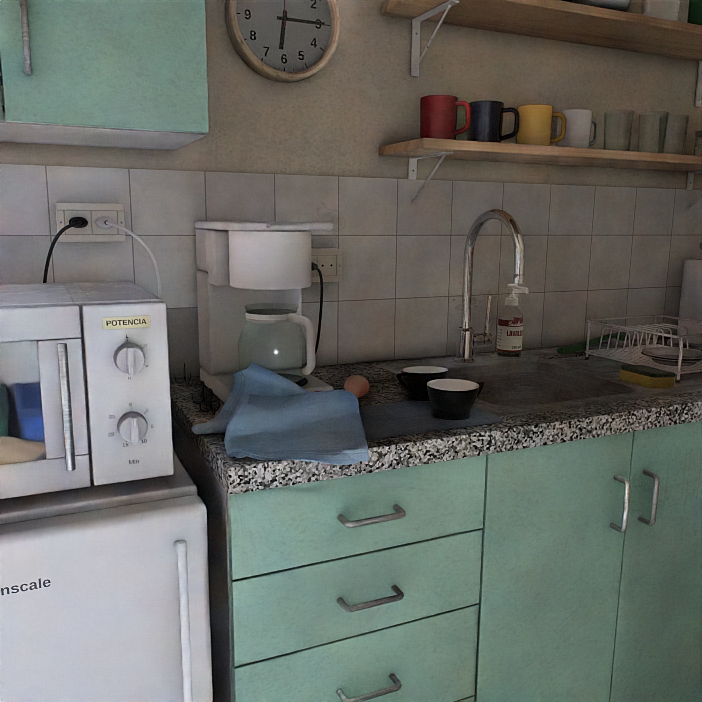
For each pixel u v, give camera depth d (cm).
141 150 136.9
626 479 126.4
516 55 168.6
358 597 109.3
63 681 91.4
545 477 121.4
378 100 155.8
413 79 158.4
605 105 182.5
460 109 164.8
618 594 134.8
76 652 91.5
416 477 109.9
